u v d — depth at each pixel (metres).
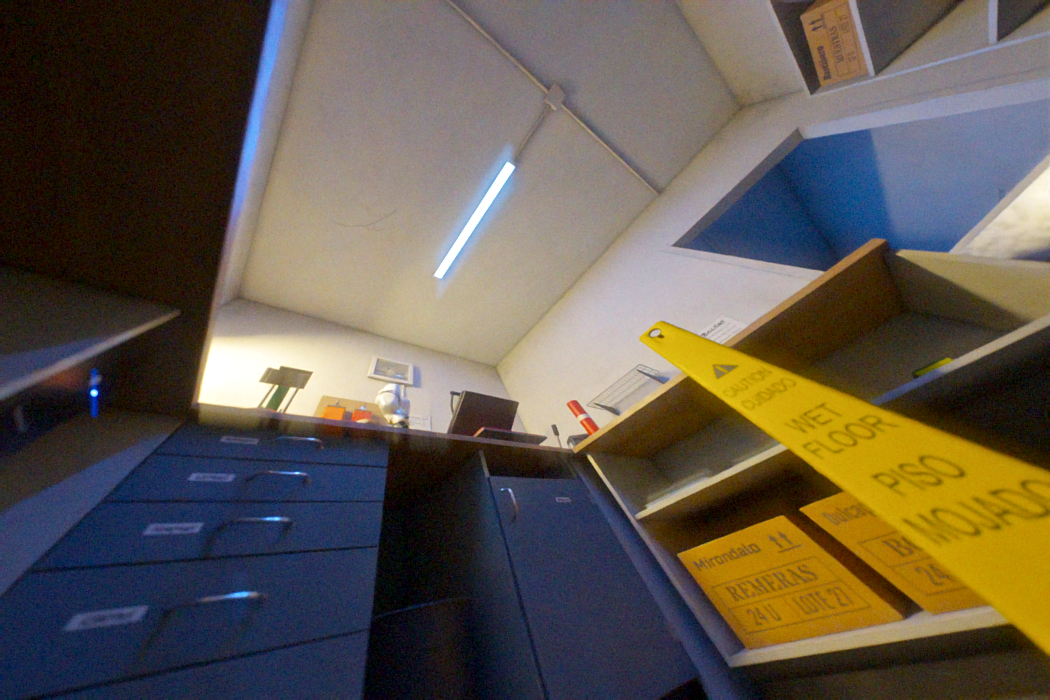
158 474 0.545
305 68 1.472
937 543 0.364
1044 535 0.316
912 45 1.158
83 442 0.537
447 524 1.013
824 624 0.634
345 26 1.407
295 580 0.502
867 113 1.360
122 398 0.596
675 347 0.795
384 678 0.516
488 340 3.015
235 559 0.491
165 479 0.544
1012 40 0.937
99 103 0.326
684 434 1.370
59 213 0.382
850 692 0.569
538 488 0.999
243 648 0.413
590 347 2.200
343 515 0.632
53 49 0.296
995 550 0.333
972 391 0.760
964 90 1.123
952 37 1.066
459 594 0.815
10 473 0.460
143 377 0.573
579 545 0.860
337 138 1.682
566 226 2.339
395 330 2.687
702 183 2.000
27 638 0.347
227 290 1.965
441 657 0.547
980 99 1.111
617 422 1.151
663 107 1.913
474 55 1.566
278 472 0.615
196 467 0.584
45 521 0.433
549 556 0.780
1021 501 0.335
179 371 0.581
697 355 0.735
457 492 1.049
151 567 0.440
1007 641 0.479
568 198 2.190
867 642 0.557
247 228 1.802
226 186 0.399
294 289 2.231
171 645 0.388
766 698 0.644
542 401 2.384
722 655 0.698
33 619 0.359
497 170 1.964
